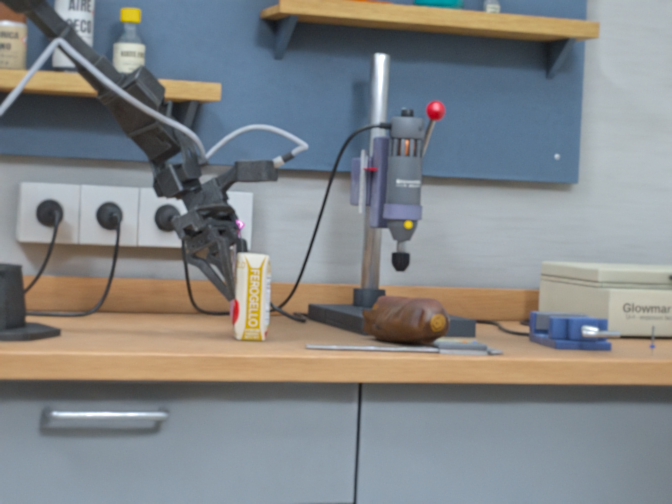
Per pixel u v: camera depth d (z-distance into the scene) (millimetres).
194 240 1990
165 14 2370
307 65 2439
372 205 2316
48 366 1770
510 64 2540
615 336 2029
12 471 1805
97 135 2347
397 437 1943
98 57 1980
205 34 2389
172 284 2404
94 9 2338
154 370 1807
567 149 2576
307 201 2480
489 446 1981
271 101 2424
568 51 2510
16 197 2345
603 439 2028
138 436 1847
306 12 2325
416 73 2493
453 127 2515
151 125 2007
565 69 2570
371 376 1885
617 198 2640
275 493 1900
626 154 2642
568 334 2097
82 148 2341
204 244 1987
